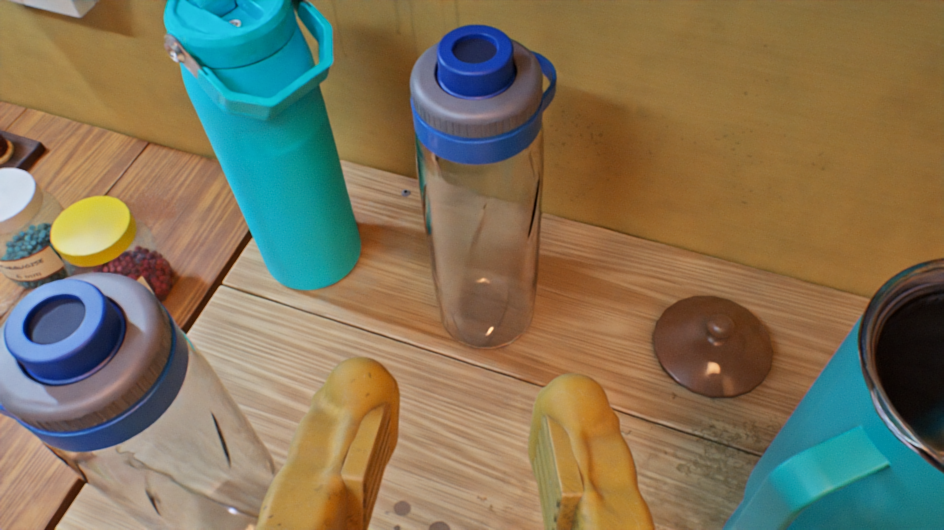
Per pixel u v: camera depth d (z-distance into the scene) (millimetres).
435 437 515
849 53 423
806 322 556
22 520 545
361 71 574
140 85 693
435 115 370
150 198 715
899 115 442
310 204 512
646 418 519
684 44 456
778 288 573
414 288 586
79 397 284
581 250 601
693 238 587
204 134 719
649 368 539
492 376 540
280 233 528
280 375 547
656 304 569
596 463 189
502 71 365
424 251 606
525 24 486
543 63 414
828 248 545
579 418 198
